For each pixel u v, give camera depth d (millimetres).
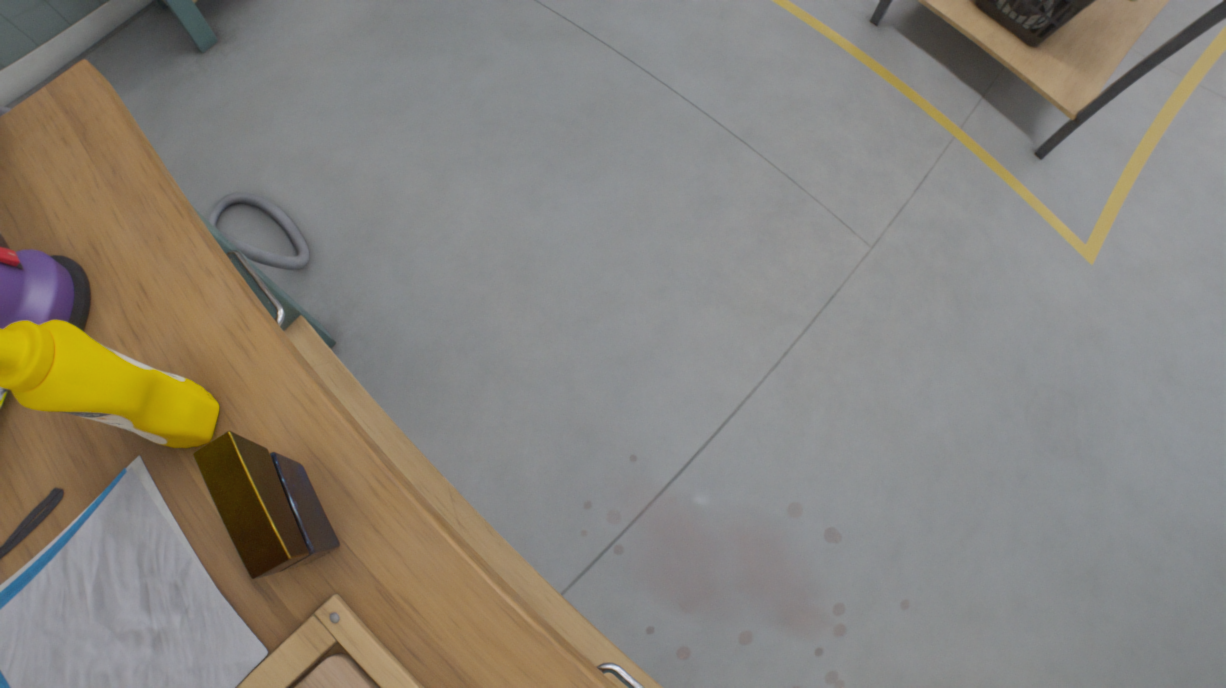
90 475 402
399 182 1471
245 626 368
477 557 414
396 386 1310
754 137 1512
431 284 1384
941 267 1400
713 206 1445
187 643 360
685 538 1209
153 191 485
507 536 1212
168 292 452
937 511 1212
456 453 1265
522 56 1599
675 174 1473
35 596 366
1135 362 1316
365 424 1082
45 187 493
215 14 1720
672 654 1134
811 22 1662
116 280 457
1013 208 1463
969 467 1241
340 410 432
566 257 1403
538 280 1385
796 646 1132
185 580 375
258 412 421
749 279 1386
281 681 350
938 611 1140
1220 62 1671
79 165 500
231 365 432
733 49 1613
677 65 1589
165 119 1573
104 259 464
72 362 277
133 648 357
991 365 1318
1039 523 1191
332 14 1683
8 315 384
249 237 1430
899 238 1424
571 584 1182
